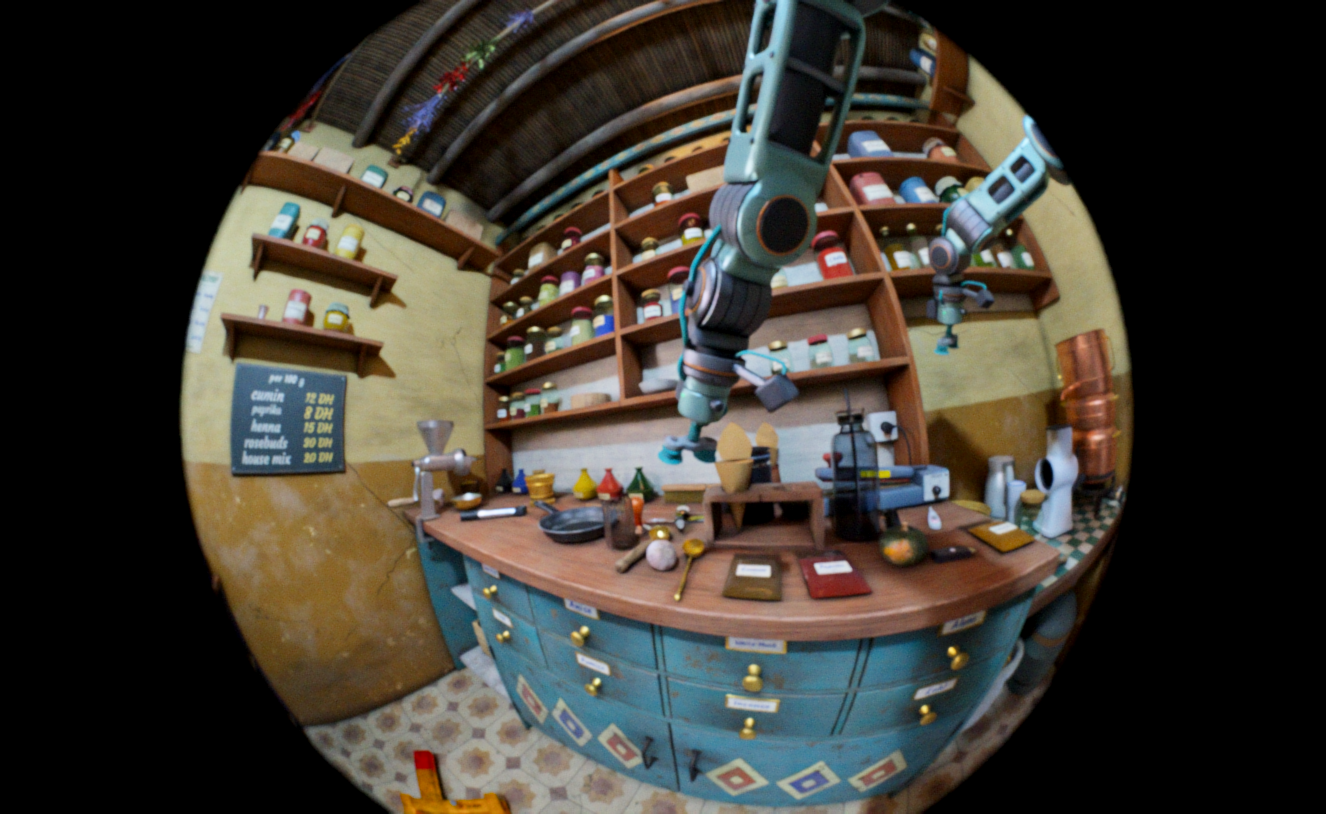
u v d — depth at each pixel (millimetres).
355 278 555
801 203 132
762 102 88
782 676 235
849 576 240
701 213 819
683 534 519
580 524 626
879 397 628
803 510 474
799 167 117
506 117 645
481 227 991
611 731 341
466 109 523
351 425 593
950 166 332
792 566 324
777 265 172
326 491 470
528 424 1115
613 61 489
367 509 604
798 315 739
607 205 976
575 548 480
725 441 511
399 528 705
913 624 156
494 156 833
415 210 650
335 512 486
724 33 348
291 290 297
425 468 669
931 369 559
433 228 782
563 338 1156
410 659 537
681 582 318
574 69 498
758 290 197
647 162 1036
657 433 928
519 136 768
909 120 384
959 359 511
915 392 468
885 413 593
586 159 995
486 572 499
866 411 644
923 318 567
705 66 523
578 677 376
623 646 336
